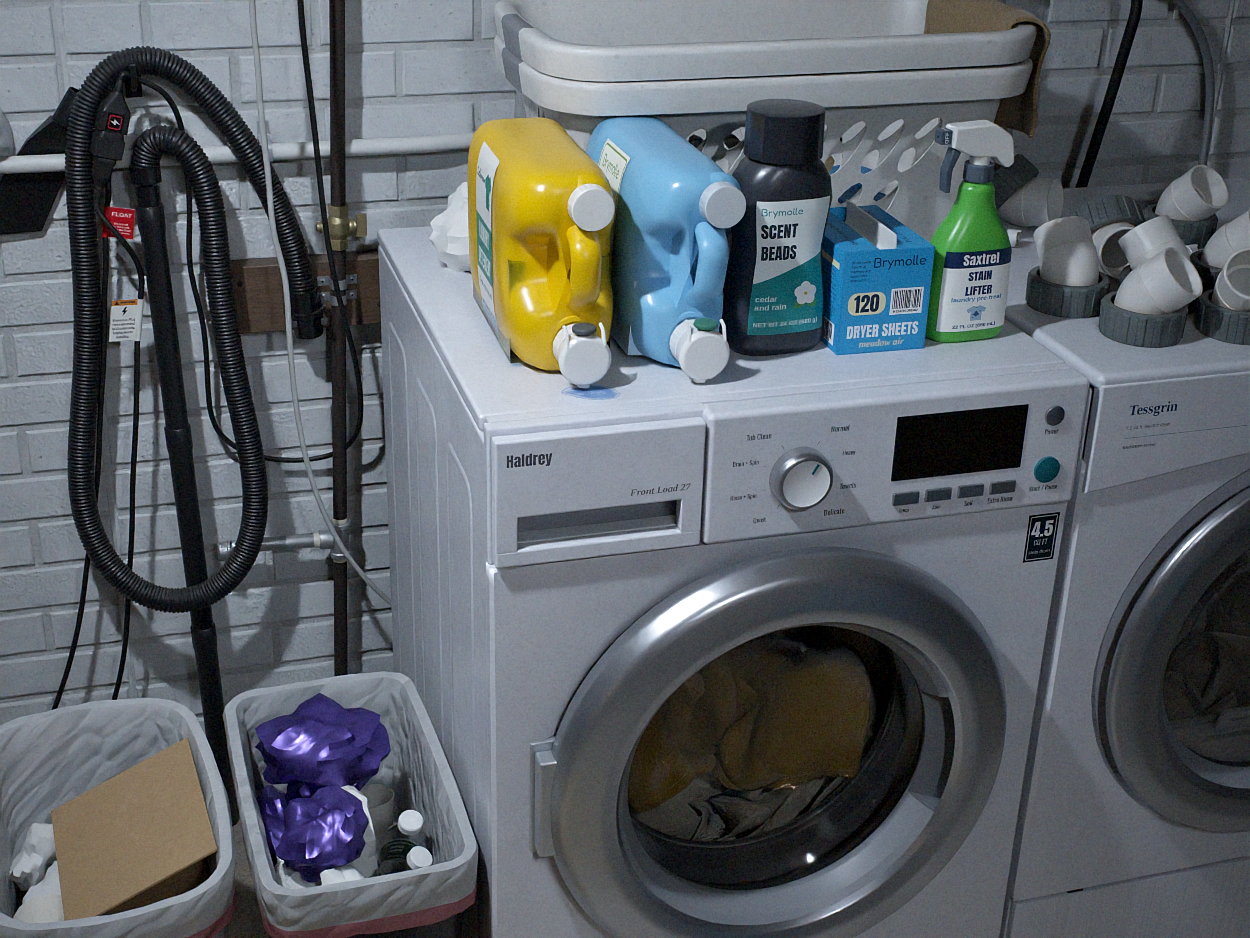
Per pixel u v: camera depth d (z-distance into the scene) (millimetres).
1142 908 2295
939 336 1968
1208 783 2180
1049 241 2072
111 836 2037
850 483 1850
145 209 2301
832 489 1847
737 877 2152
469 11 2399
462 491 1883
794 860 2169
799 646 2402
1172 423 1949
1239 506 1997
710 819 2221
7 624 2585
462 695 2020
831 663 2165
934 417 1844
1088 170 2630
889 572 1875
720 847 2149
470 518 1845
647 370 1872
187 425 2439
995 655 1980
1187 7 2669
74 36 2259
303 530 2664
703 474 1803
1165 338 1976
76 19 2251
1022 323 2052
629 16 2276
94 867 1997
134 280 2420
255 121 2376
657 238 1835
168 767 2116
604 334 1792
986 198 1916
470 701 1971
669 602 1833
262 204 2369
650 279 1852
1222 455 1991
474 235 1976
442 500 2017
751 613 1826
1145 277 1964
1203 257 2159
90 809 2100
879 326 1928
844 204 2173
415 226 2509
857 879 2065
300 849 1982
